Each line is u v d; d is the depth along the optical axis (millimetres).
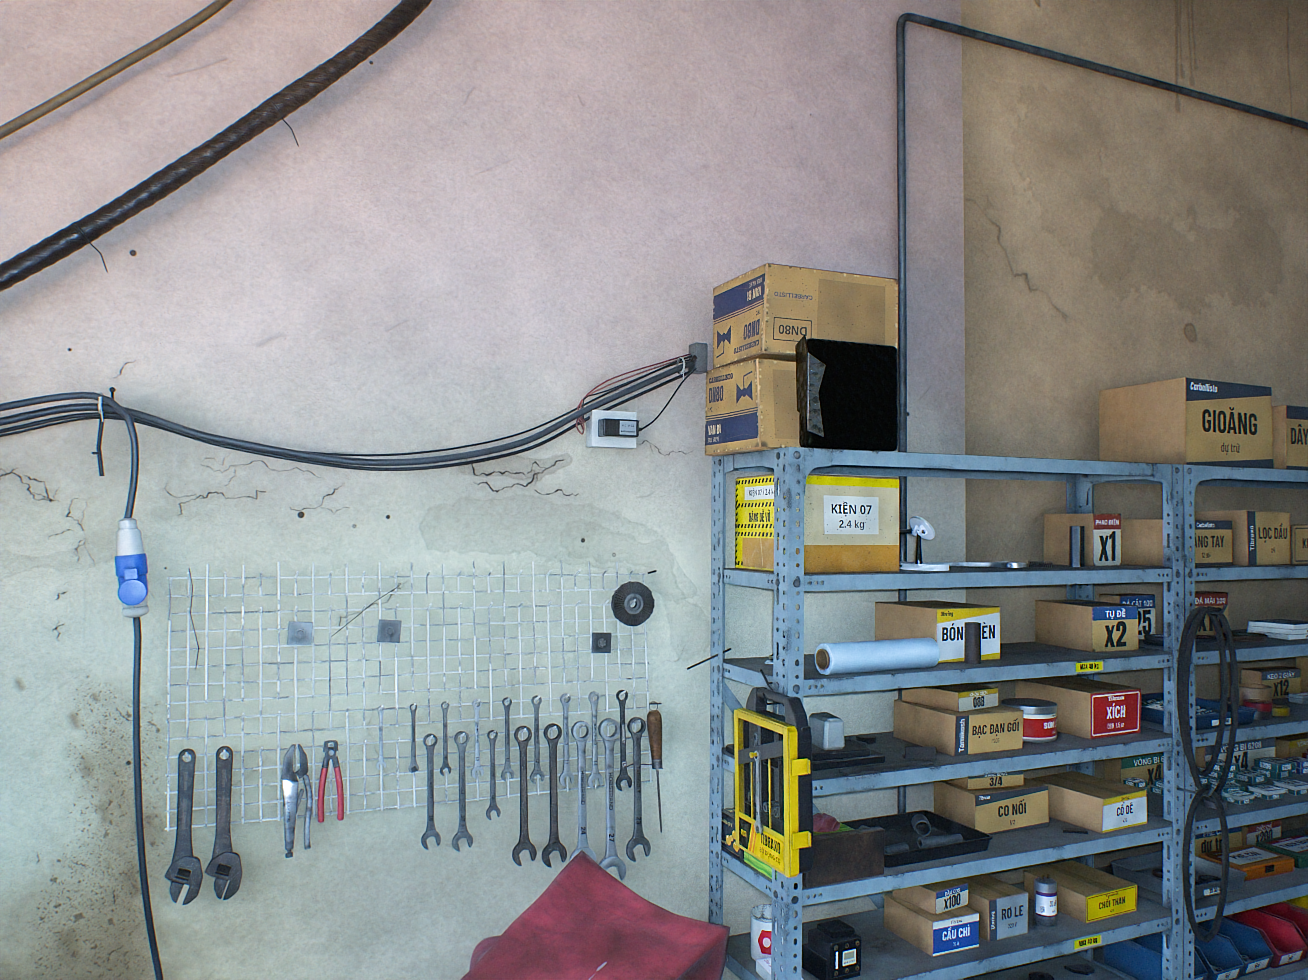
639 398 2003
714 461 2020
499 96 1904
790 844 1632
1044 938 1997
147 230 1655
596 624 1954
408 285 1826
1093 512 2378
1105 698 2123
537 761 1865
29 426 1561
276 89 1742
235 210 1711
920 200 2297
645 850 1936
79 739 1595
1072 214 2486
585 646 1943
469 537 1859
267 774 1707
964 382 2333
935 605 2058
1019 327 2405
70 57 1614
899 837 2040
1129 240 2564
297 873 1721
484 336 1880
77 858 1588
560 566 1928
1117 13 2574
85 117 1621
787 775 1635
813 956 1830
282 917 1709
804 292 1843
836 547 1823
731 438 1889
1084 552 2242
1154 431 2280
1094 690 2138
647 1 2034
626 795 1969
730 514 2077
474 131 1883
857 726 2189
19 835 1556
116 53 1641
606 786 1915
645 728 1952
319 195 1767
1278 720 2302
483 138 1889
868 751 1874
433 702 1824
